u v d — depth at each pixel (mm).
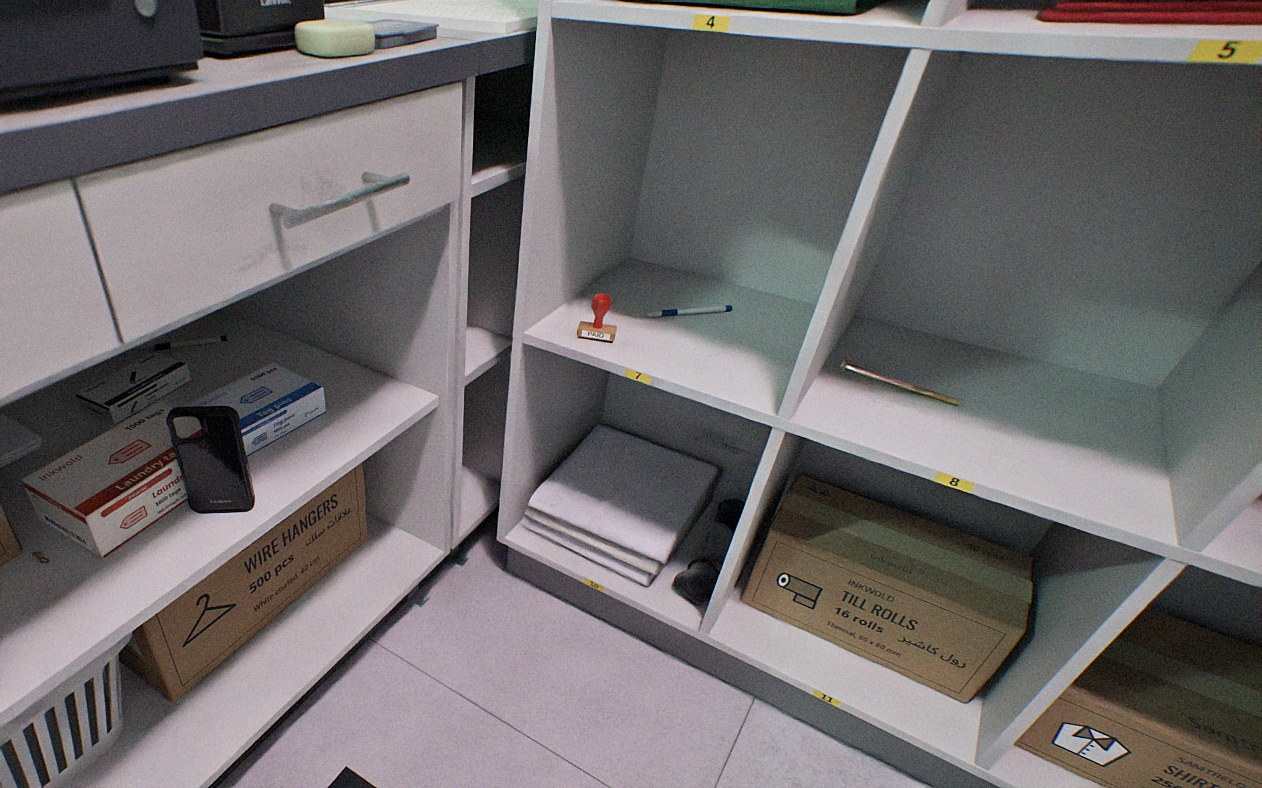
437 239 950
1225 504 679
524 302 1026
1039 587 1035
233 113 583
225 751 982
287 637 1138
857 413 899
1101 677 936
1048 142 898
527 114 1236
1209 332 885
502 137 1152
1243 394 735
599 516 1234
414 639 1271
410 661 1234
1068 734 943
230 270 646
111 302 565
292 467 955
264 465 958
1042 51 598
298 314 1200
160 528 859
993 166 938
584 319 1095
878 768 1088
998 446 846
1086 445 850
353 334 1144
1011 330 1015
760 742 1119
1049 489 784
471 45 794
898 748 1067
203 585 994
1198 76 808
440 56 760
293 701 1059
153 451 873
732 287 1198
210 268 627
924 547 1064
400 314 1060
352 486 1206
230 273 647
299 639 1135
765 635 1142
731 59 1049
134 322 586
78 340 552
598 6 774
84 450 872
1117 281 926
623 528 1211
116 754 977
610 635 1283
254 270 669
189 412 789
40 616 750
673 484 1309
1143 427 882
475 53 805
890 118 676
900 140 713
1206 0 600
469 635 1279
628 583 1228
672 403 1398
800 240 1116
